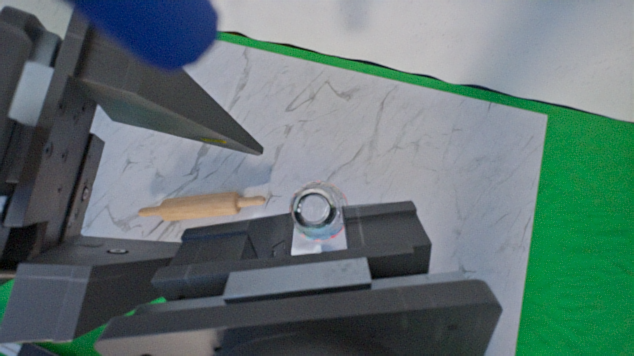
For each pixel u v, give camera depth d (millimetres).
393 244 77
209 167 523
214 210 462
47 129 88
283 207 492
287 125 532
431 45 464
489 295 61
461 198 470
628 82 412
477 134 496
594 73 416
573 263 433
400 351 71
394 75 544
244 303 68
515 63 446
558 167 472
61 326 88
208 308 68
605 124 485
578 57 397
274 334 65
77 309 90
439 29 429
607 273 425
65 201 119
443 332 66
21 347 444
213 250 90
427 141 501
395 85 535
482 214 460
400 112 520
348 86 543
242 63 578
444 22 415
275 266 76
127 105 119
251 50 584
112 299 100
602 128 483
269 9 503
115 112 133
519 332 415
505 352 408
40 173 88
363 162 501
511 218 455
